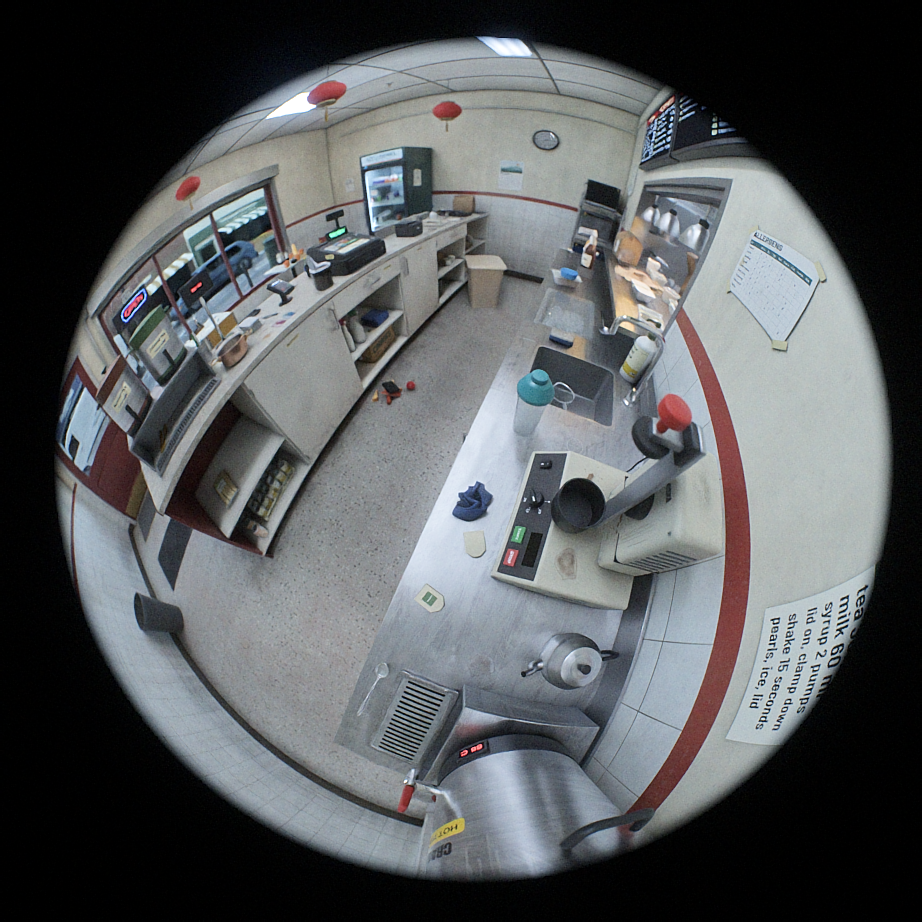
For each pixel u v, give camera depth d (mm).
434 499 1569
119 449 822
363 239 1201
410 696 393
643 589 463
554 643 428
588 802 75
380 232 1551
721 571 269
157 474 534
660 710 213
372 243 1228
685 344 563
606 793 126
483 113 1005
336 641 1117
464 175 1935
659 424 223
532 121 1010
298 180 1536
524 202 2113
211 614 998
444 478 1637
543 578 437
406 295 1791
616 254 1347
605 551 426
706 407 438
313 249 1069
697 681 188
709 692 150
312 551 1360
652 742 167
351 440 1745
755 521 228
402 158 1439
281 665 966
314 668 1006
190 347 636
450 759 235
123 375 258
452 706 385
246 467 1108
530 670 375
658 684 264
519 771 165
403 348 2233
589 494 467
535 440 721
